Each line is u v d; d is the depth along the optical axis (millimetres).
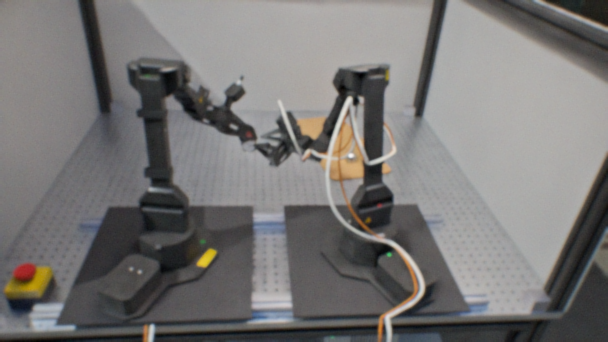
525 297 1030
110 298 882
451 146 1605
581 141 966
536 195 1120
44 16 1286
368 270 1036
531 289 1027
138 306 907
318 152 1174
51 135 1328
